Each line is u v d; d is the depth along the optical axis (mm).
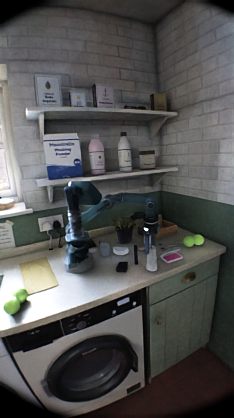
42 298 752
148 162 1267
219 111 975
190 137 1192
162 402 989
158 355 1056
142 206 1501
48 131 1098
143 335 1056
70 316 751
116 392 992
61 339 756
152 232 835
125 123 1306
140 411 941
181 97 1190
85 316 783
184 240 1101
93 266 974
